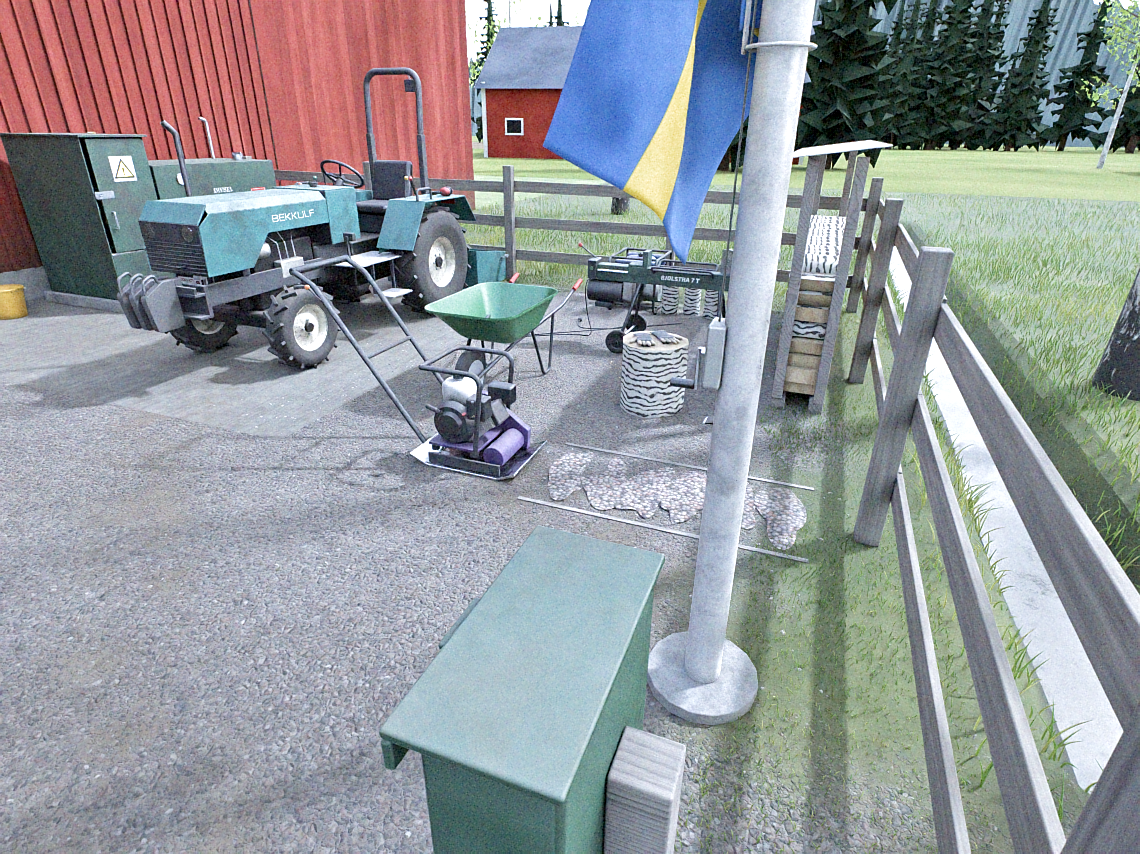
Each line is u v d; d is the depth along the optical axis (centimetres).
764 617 221.1
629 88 118.3
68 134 512.4
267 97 810.6
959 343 184.2
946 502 168.9
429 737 52.5
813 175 333.1
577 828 56.5
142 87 664.9
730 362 150.1
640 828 66.0
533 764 50.4
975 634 129.6
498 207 1321.8
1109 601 82.0
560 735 52.8
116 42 634.6
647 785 64.2
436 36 1116.9
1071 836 63.7
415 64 1075.3
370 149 579.0
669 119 120.3
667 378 368.0
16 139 538.3
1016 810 98.1
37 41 574.9
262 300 445.9
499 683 57.7
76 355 464.4
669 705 184.8
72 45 601.1
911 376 230.6
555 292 421.6
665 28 115.4
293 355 423.9
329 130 917.9
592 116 125.5
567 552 75.7
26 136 532.7
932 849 150.8
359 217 559.6
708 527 169.9
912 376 230.5
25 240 589.8
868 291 407.8
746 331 145.5
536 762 50.5
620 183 121.7
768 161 130.6
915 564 197.7
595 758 59.0
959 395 495.4
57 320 546.0
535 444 335.5
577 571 72.5
